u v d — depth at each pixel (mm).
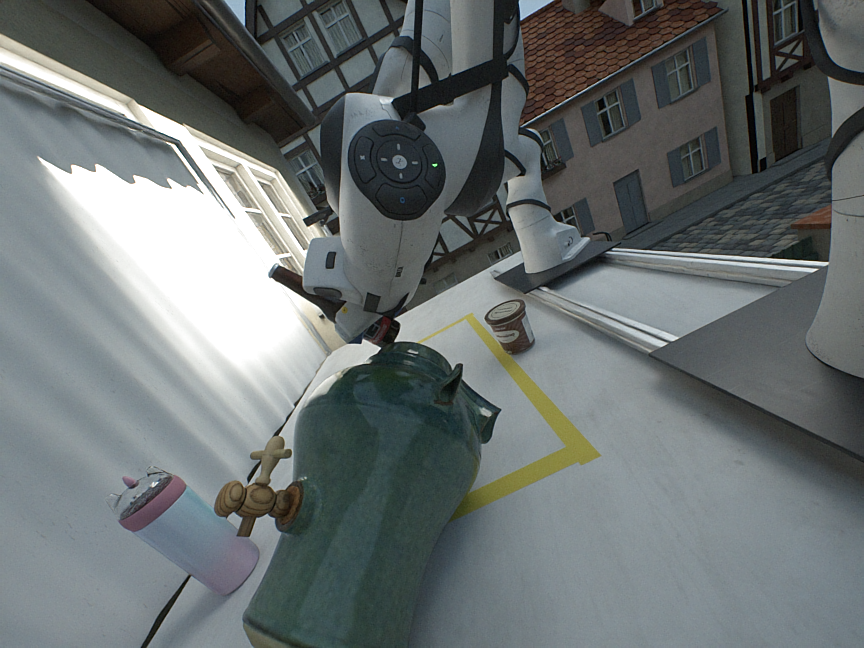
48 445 439
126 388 579
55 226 605
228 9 1651
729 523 245
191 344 787
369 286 294
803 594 198
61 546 417
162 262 816
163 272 804
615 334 508
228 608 418
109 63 1209
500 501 359
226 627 393
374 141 196
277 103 2624
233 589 437
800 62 9398
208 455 658
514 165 771
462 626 272
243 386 873
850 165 216
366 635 214
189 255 915
